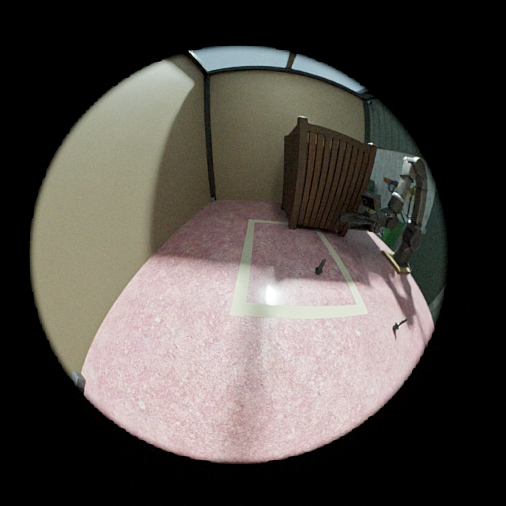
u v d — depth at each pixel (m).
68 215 0.080
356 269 0.273
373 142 1.013
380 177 1.271
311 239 0.397
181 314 0.202
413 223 0.155
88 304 0.127
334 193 0.322
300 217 0.415
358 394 0.054
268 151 0.562
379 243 0.388
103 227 0.169
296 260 0.314
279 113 0.394
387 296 0.181
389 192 1.151
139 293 0.230
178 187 0.424
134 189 0.232
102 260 0.173
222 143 0.561
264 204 0.712
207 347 0.159
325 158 0.258
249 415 0.076
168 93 0.156
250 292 0.242
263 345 0.161
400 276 0.217
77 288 0.106
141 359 0.124
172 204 0.409
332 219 0.388
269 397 0.097
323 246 0.364
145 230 0.301
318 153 0.255
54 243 0.056
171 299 0.226
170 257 0.332
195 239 0.405
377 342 0.112
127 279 0.246
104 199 0.156
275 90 0.288
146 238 0.309
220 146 0.575
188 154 0.427
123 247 0.231
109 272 0.192
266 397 0.097
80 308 0.105
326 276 0.264
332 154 0.241
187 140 0.386
